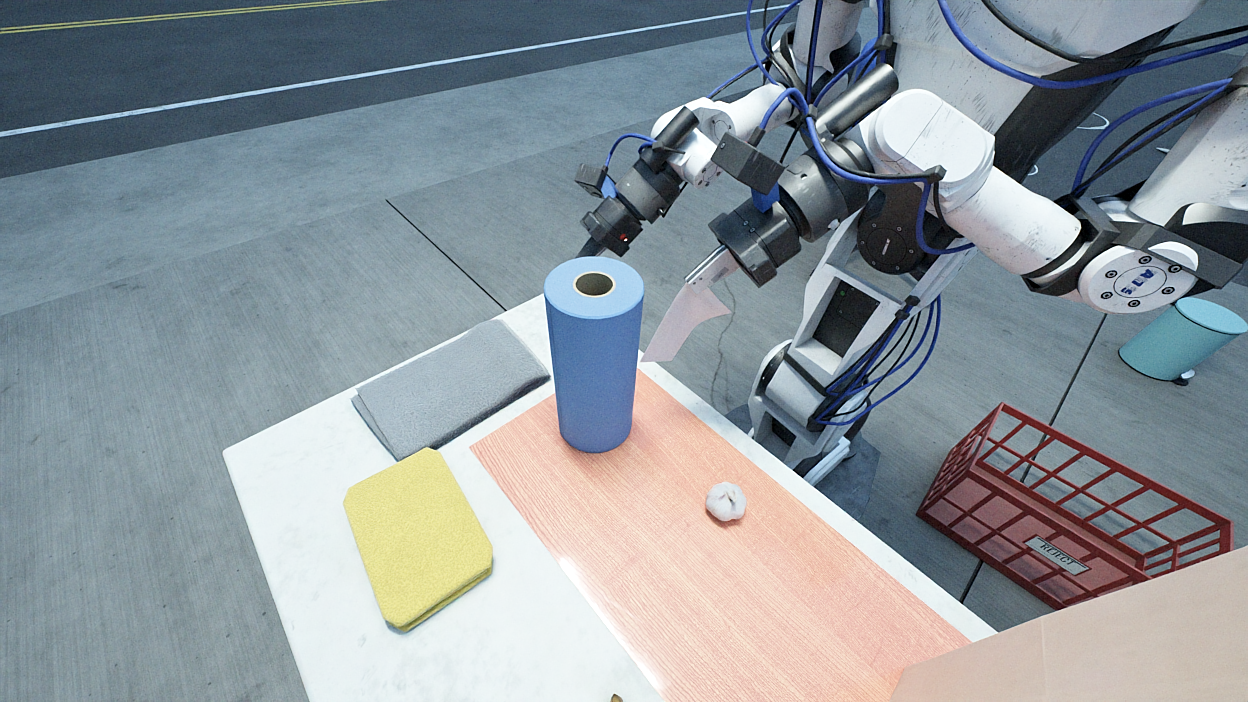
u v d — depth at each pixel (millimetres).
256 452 634
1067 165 3317
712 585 533
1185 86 4964
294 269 2126
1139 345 1836
